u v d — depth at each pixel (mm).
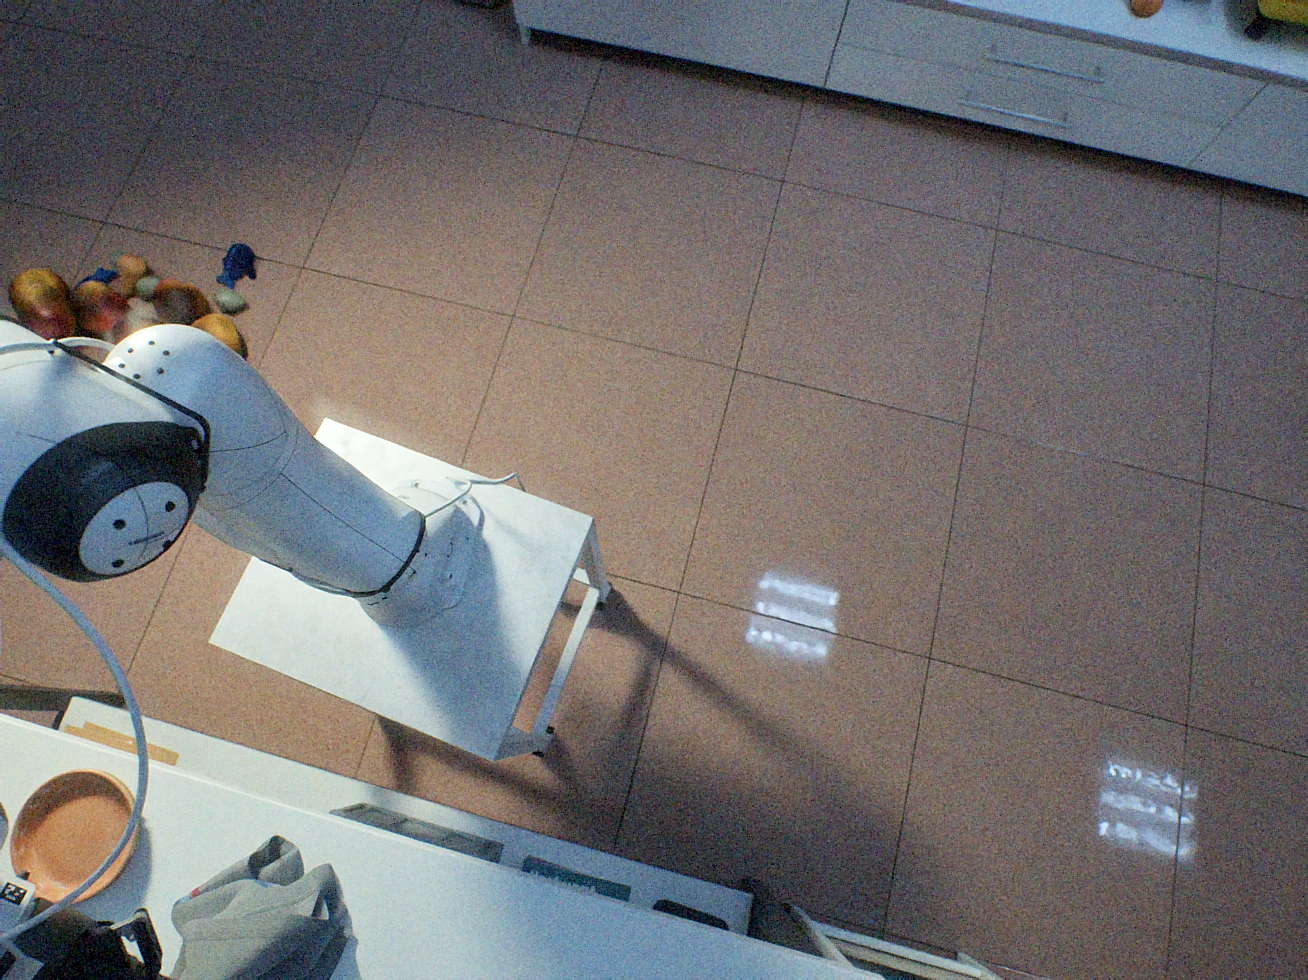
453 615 1095
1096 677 1731
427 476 1150
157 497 441
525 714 1717
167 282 1890
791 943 1115
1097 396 1913
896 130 2130
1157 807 1656
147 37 2237
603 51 2209
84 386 447
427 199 2077
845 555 1809
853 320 1972
